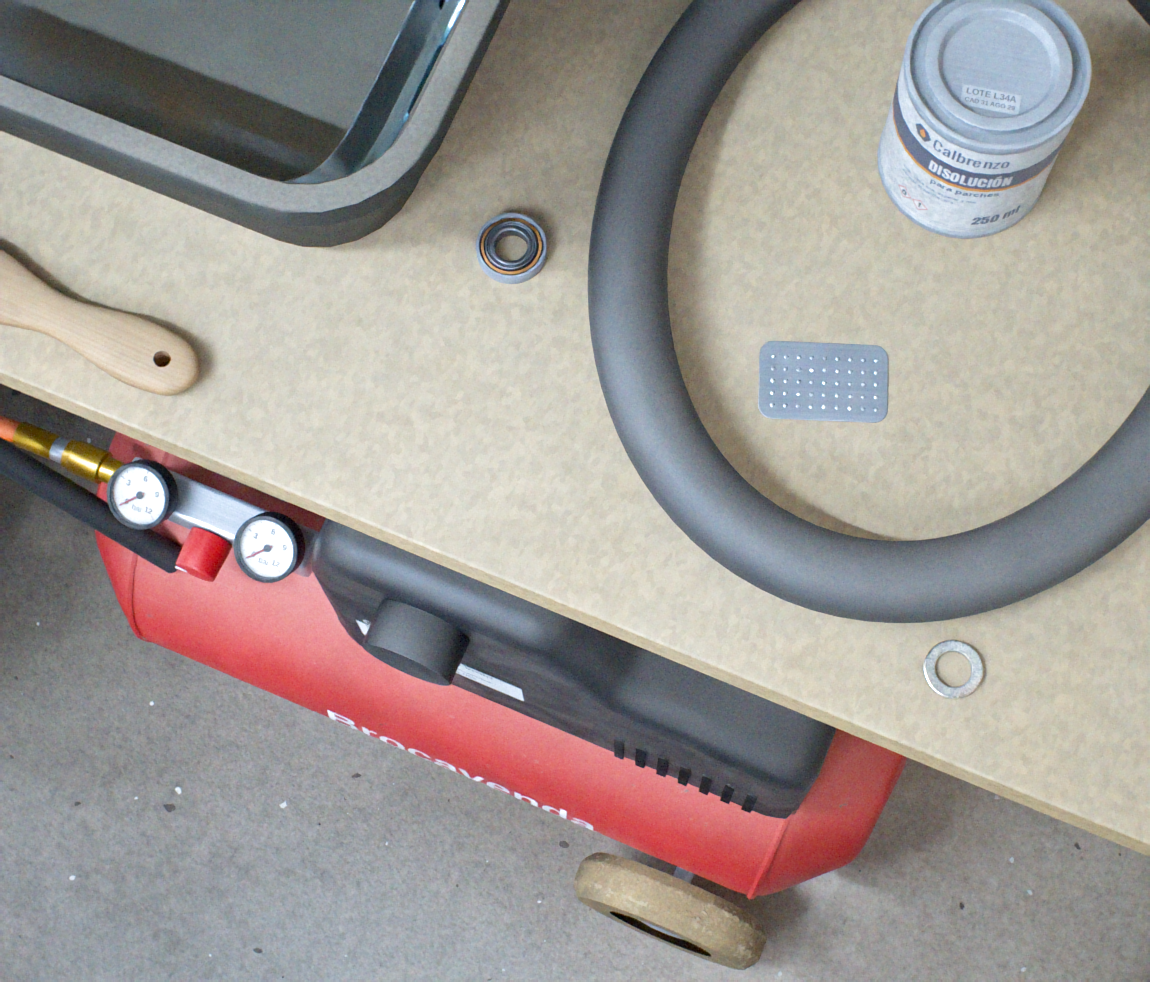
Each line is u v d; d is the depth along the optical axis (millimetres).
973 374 832
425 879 1741
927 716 789
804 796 1318
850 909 1727
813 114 869
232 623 1487
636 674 1206
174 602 1496
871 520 813
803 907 1728
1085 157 861
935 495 816
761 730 1216
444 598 1157
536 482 821
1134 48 877
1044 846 1741
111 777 1772
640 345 802
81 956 1725
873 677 794
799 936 1721
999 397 829
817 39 880
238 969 1720
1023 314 840
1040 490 816
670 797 1434
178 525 1468
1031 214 853
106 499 1519
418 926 1728
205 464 840
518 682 1263
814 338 838
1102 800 778
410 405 832
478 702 1449
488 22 728
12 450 1361
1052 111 774
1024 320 839
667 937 1718
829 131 867
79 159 845
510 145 867
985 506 815
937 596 772
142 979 1719
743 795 1307
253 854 1749
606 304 811
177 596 1490
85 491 1406
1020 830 1745
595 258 822
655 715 1211
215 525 1389
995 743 785
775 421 827
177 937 1729
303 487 821
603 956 1718
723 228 854
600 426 828
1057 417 826
